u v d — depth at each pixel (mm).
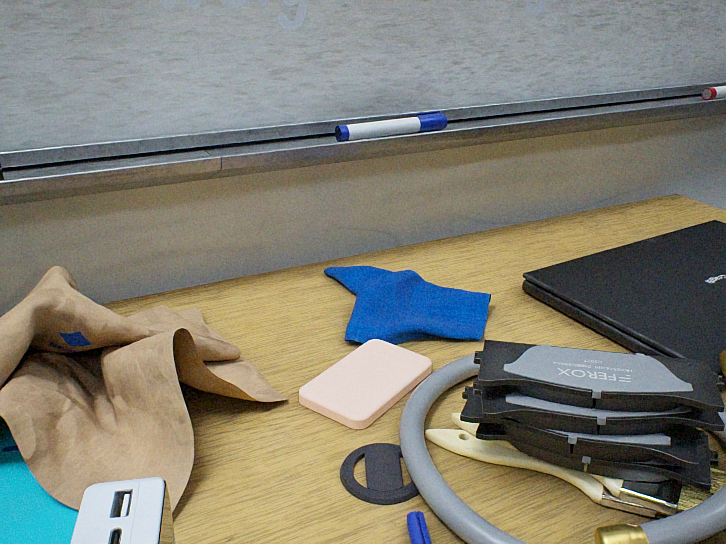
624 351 628
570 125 831
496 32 804
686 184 1088
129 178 614
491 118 845
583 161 966
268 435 512
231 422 526
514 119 841
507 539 400
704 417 425
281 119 723
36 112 614
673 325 626
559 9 833
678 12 924
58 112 623
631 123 931
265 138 716
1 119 604
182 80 662
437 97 800
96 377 571
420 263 801
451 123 817
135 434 498
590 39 872
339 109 749
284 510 444
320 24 703
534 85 859
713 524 394
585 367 449
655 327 622
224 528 429
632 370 444
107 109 641
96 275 709
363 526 432
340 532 427
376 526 432
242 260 779
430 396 534
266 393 558
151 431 488
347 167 797
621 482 444
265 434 513
